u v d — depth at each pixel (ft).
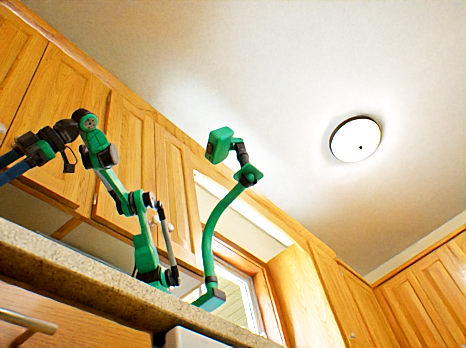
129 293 2.103
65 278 1.909
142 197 3.408
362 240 11.166
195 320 2.396
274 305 7.930
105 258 4.173
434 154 9.930
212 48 6.959
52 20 6.076
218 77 7.295
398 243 11.690
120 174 4.615
